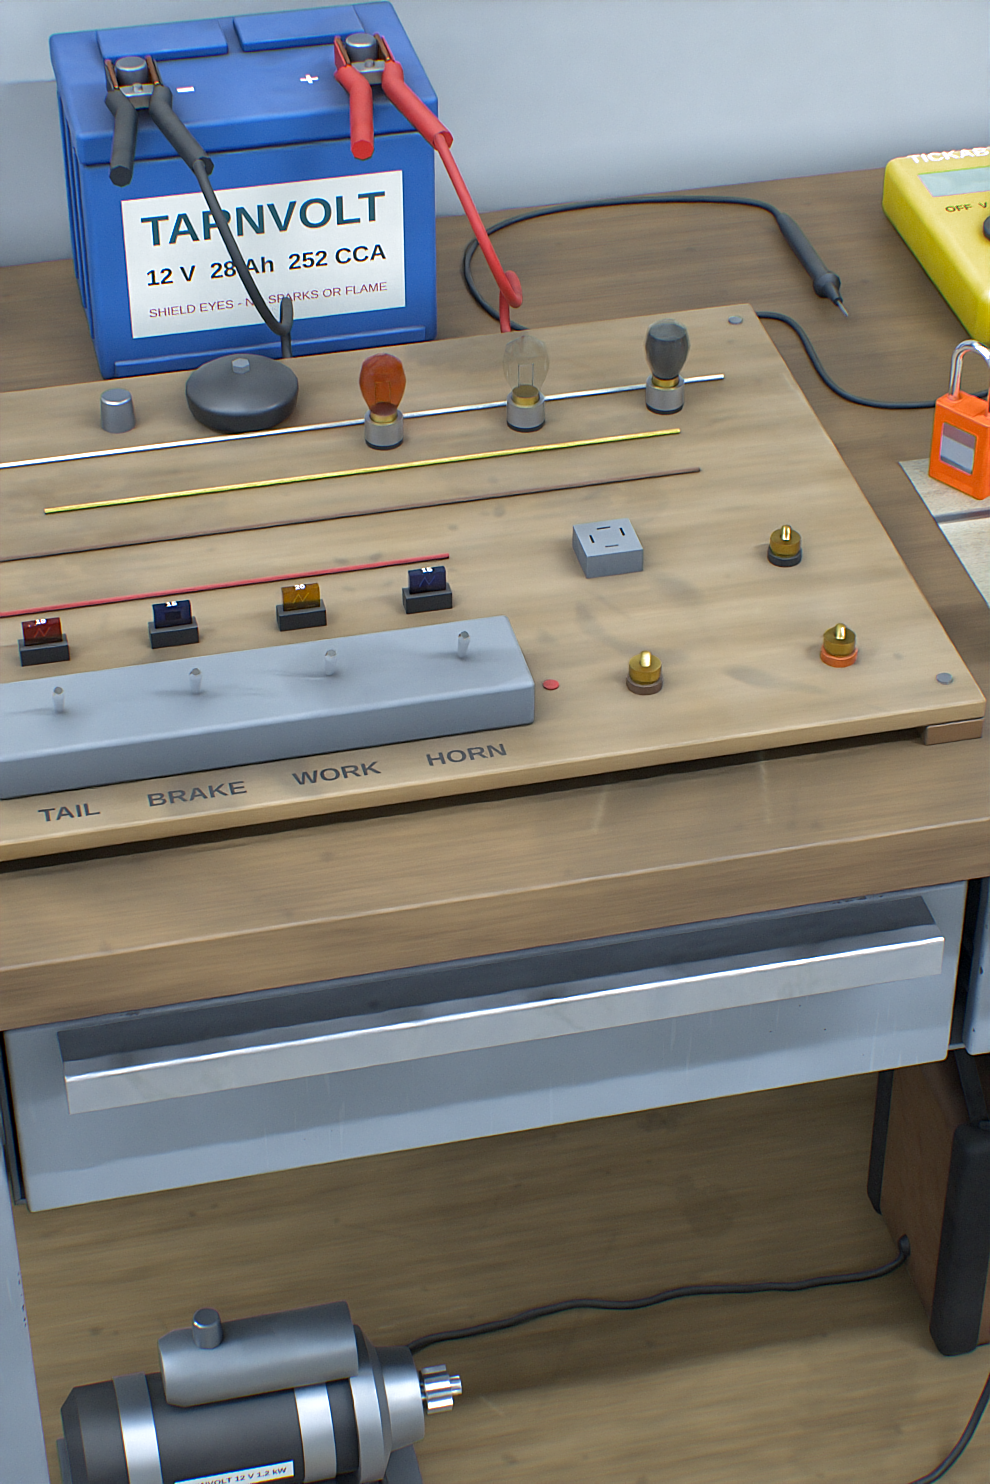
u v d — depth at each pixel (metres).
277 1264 2.194
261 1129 1.559
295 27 1.789
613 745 1.487
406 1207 2.238
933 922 1.550
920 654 1.545
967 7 1.966
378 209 1.769
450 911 1.437
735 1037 1.597
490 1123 1.593
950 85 1.998
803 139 1.997
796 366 1.811
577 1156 2.278
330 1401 1.955
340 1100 1.559
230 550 1.619
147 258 1.755
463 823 1.478
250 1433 1.944
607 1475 2.046
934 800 1.491
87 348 1.830
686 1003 1.526
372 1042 1.493
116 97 1.693
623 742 1.488
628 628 1.563
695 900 1.469
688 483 1.669
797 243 1.905
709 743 1.491
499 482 1.670
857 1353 2.128
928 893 1.566
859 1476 2.045
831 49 1.962
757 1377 2.112
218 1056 1.476
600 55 1.928
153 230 1.745
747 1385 2.106
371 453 1.693
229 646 1.551
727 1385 2.106
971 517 1.683
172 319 1.782
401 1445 1.987
